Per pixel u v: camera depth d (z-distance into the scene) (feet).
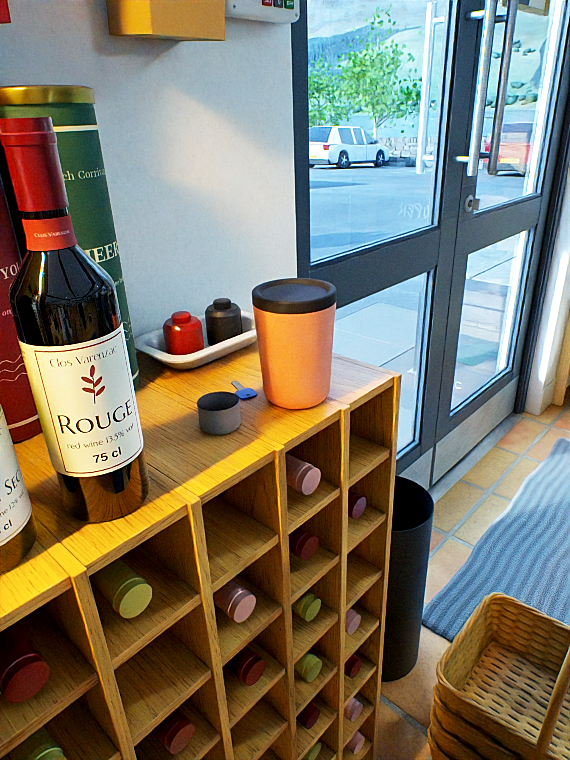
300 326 1.789
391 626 4.076
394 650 4.199
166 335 2.327
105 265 1.887
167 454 1.749
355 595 2.538
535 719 3.411
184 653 1.895
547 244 6.956
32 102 1.590
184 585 1.713
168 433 1.866
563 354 7.955
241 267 2.879
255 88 2.619
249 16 2.368
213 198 2.620
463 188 5.038
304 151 3.393
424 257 4.873
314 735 2.660
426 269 4.996
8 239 1.673
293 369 1.869
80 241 1.797
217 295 2.811
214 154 2.553
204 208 2.598
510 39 4.475
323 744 2.960
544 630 3.654
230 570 1.764
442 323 5.511
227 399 1.930
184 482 1.610
